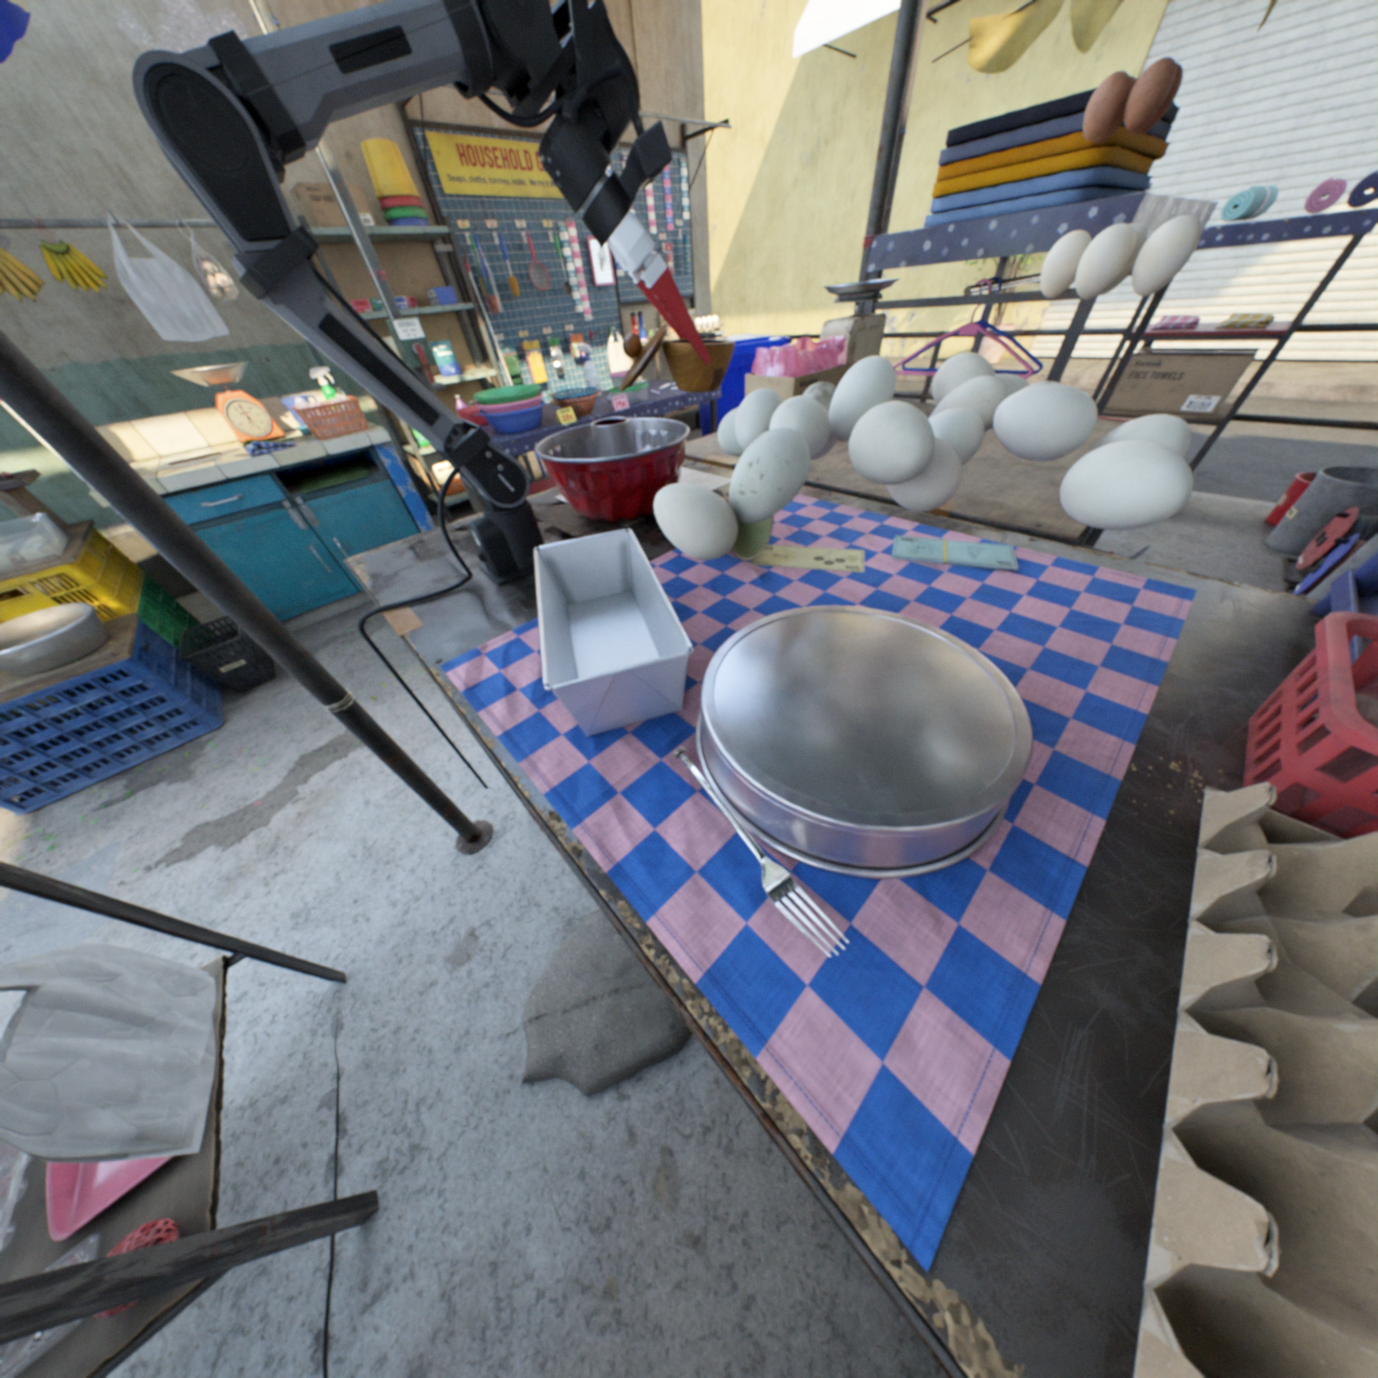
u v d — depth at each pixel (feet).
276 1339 2.190
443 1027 3.097
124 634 5.115
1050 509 2.004
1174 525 7.620
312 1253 2.385
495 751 1.180
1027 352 3.878
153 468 5.947
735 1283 2.201
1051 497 2.101
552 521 2.408
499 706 1.309
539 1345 2.116
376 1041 3.068
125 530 7.911
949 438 1.009
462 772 4.814
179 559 1.956
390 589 1.954
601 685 1.038
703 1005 0.723
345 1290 2.284
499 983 3.271
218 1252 1.725
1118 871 0.825
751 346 8.520
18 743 4.569
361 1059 3.000
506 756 1.164
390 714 5.626
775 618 1.234
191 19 6.154
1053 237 3.076
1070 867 0.834
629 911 0.844
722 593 1.687
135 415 7.399
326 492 6.815
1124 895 0.794
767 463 0.835
